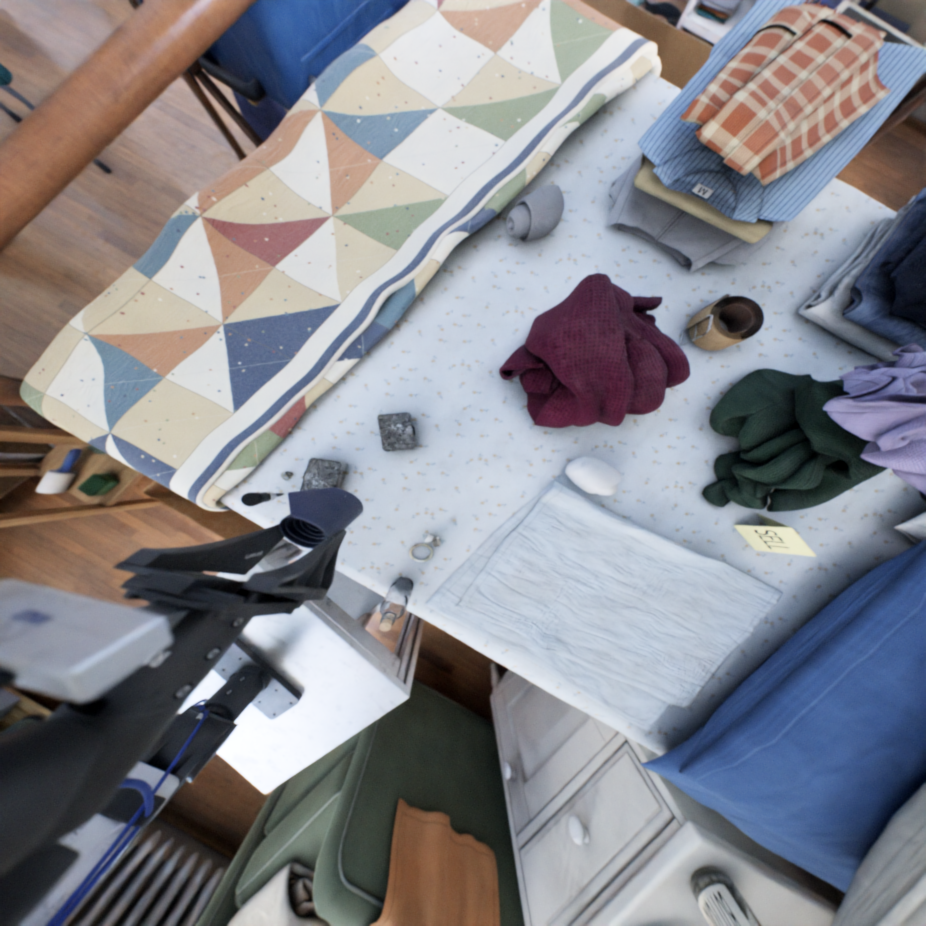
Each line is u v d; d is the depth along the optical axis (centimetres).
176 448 36.1
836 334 37.7
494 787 64.0
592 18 36.6
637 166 35.0
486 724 79.4
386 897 39.9
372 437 38.4
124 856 78.9
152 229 98.8
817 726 28.6
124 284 34.6
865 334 35.8
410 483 38.2
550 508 37.5
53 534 97.7
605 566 37.6
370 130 36.6
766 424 32.6
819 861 29.0
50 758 8.8
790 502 33.9
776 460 31.1
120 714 11.5
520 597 37.6
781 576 38.2
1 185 27.8
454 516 38.1
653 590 37.6
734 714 32.8
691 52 52.6
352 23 43.7
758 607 37.4
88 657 8.1
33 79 99.3
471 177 36.5
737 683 37.9
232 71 47.4
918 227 31.3
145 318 35.9
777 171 27.2
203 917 55.8
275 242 36.4
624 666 37.5
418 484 38.2
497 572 37.6
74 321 34.3
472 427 38.4
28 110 99.2
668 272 38.7
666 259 38.7
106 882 80.9
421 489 38.2
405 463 38.5
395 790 53.1
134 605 97.4
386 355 38.4
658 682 37.5
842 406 24.7
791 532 33.2
